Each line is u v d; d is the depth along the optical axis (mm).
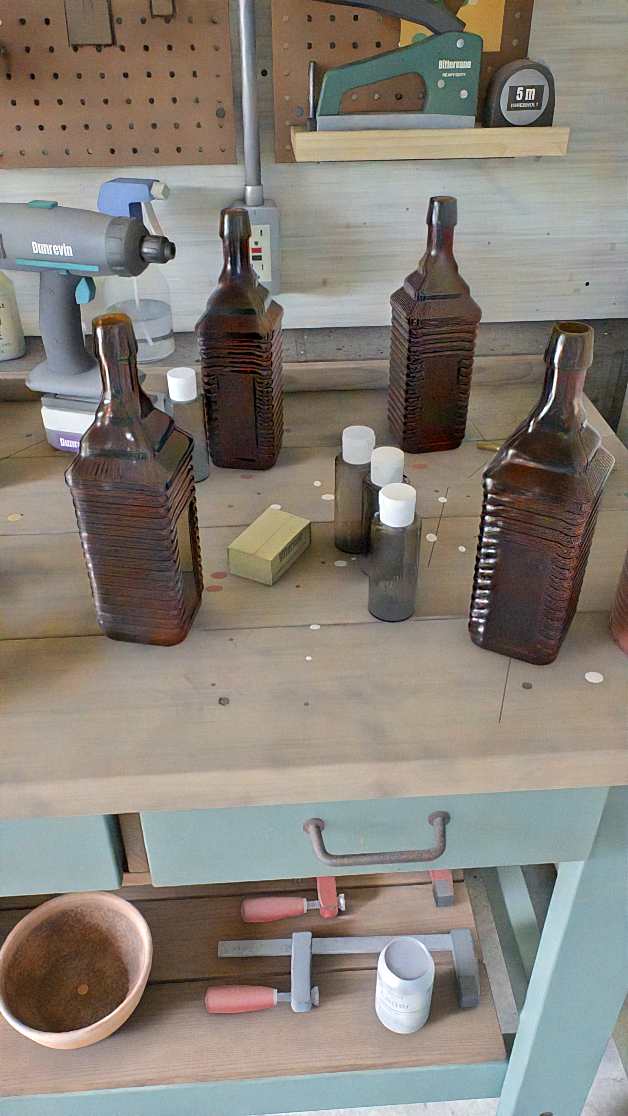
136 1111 1073
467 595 758
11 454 969
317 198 1079
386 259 1128
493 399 1075
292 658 694
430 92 923
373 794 623
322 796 620
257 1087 1058
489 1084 1092
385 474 721
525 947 1186
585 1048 972
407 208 1093
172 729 633
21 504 884
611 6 982
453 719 639
